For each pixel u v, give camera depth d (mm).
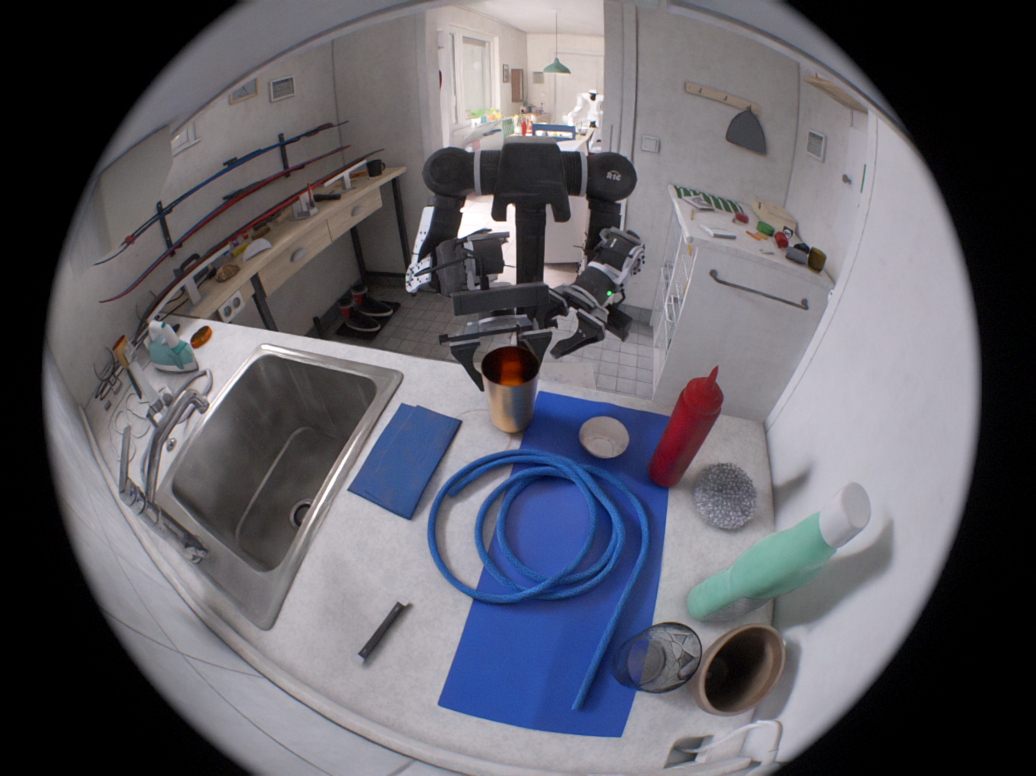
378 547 440
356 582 402
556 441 556
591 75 4598
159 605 188
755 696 203
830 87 457
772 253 1074
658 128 1398
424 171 619
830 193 915
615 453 522
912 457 165
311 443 841
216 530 562
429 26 1210
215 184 1075
